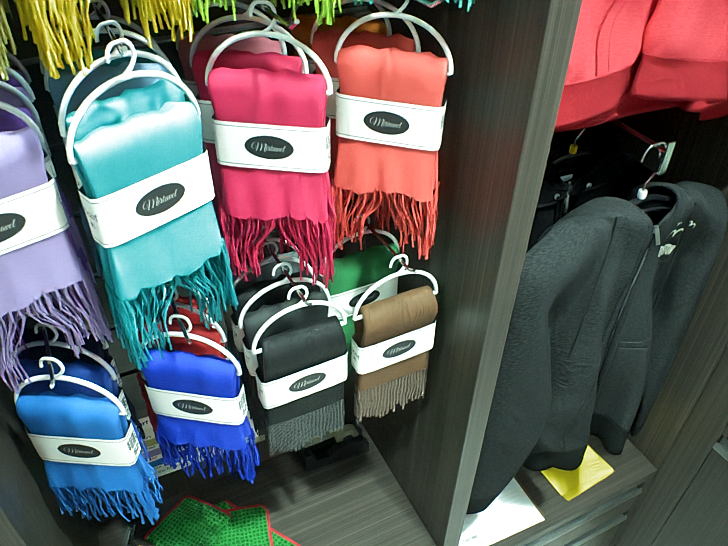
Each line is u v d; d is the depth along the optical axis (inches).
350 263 37.70
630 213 38.40
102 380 30.75
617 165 45.47
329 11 22.82
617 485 61.04
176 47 30.22
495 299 32.82
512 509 59.00
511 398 42.89
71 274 25.62
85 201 22.72
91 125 23.39
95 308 27.47
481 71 28.22
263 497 53.59
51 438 30.33
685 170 50.00
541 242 38.15
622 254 39.77
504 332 35.04
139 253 24.68
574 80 34.21
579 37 32.70
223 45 25.49
